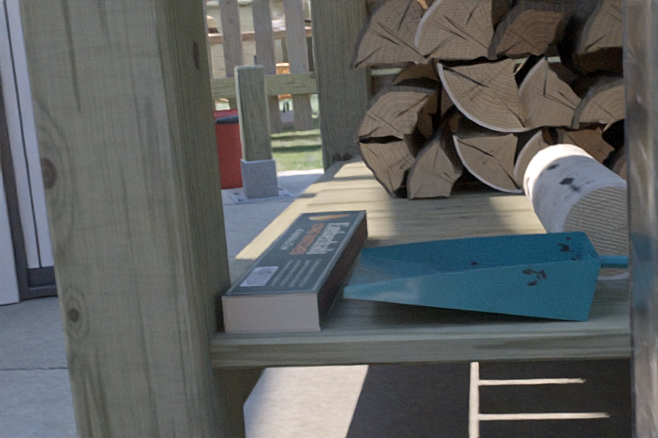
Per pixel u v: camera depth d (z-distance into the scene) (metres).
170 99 0.580
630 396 1.021
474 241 0.696
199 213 0.618
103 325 0.611
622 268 0.639
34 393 1.171
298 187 2.641
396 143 1.091
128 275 0.603
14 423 1.079
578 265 0.599
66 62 0.582
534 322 0.612
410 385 1.102
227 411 0.659
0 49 1.568
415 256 0.708
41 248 1.631
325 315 0.654
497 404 1.027
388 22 1.067
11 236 1.607
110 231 0.599
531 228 0.891
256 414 1.051
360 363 0.614
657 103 0.124
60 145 0.593
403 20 1.065
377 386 1.107
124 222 0.596
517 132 1.117
